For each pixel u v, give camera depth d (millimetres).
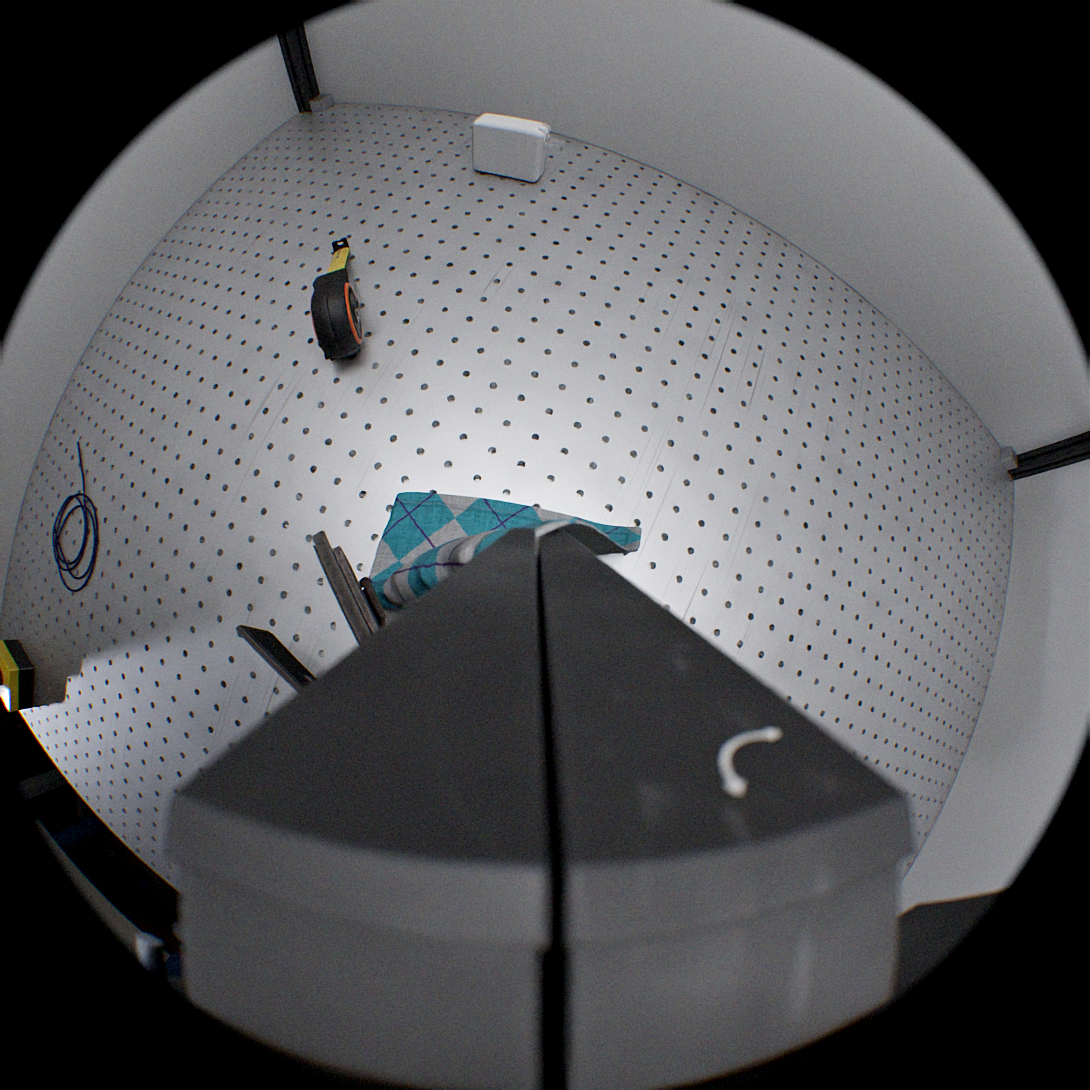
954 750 374
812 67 160
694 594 354
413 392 348
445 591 62
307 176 364
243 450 328
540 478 351
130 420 316
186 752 293
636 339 373
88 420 309
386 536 327
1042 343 233
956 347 371
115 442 311
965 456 419
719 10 139
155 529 311
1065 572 288
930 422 413
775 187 348
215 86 198
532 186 385
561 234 380
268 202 355
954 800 349
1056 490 328
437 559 207
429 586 224
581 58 267
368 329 350
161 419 321
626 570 350
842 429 390
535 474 351
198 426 325
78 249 202
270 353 339
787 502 372
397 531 329
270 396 335
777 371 387
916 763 365
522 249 378
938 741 371
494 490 347
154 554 309
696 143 341
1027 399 322
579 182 392
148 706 292
